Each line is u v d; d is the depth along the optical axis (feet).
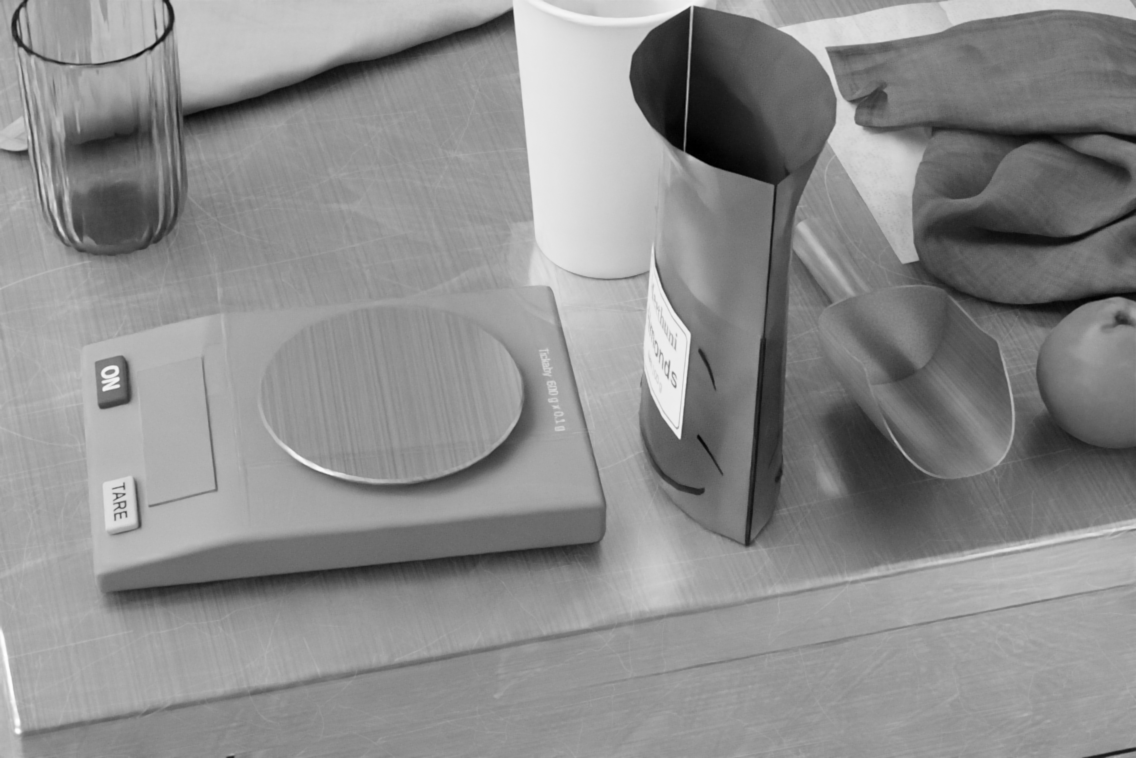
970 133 4.329
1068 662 4.119
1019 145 4.342
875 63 4.521
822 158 4.358
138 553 3.634
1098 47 4.440
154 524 3.666
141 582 3.645
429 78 4.488
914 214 4.116
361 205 4.255
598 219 4.065
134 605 3.657
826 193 4.297
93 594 3.670
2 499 3.792
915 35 4.580
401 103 4.439
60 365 3.986
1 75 4.472
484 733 3.893
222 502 3.673
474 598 3.678
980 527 3.788
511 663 3.651
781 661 3.959
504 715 3.881
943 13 4.635
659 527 3.777
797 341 4.052
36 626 3.628
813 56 3.571
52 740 3.524
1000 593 3.810
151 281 4.120
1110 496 3.836
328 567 3.680
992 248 4.131
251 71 4.412
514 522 3.682
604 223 4.069
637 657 3.704
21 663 3.582
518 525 3.687
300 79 4.437
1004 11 4.642
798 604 3.721
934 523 3.792
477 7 4.560
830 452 3.888
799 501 3.818
